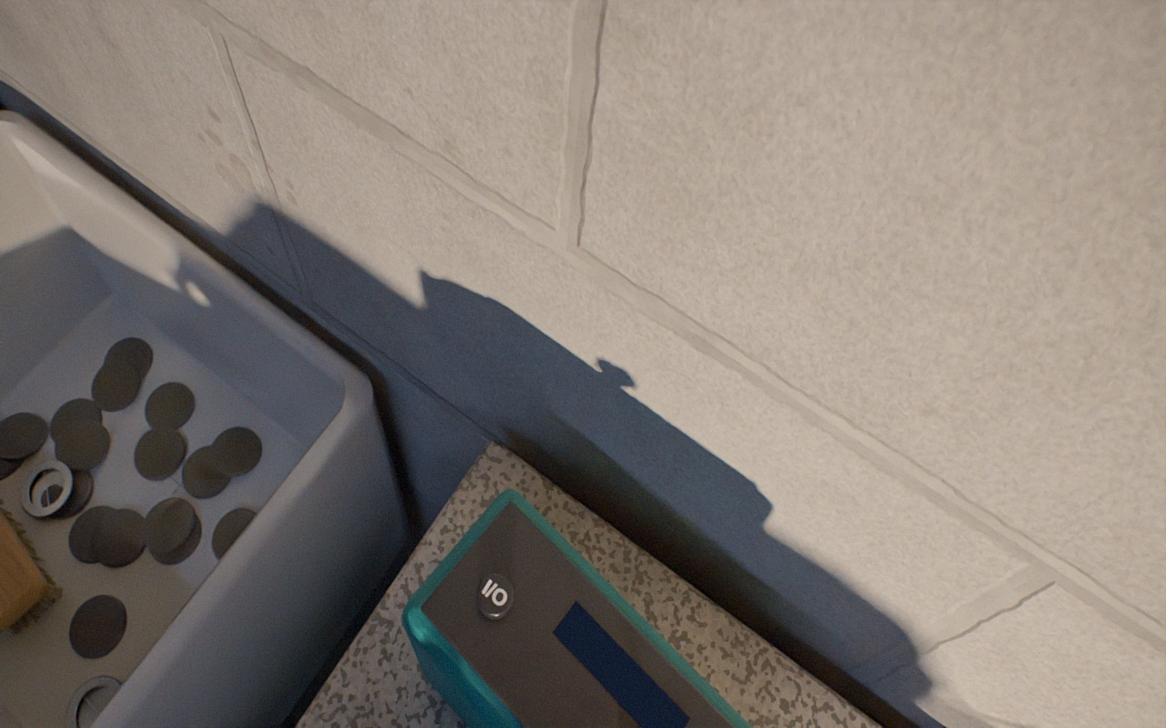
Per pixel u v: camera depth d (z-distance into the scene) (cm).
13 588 63.4
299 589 57.6
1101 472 23.9
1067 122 17.8
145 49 45.1
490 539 32.3
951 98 19.1
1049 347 22.1
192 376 78.7
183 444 74.7
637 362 35.6
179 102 47.2
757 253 26.5
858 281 24.6
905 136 20.4
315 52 34.6
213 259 59.1
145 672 45.4
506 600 30.7
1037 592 29.4
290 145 42.1
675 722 29.5
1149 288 19.2
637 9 22.8
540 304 37.4
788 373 29.7
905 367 25.9
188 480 73.2
